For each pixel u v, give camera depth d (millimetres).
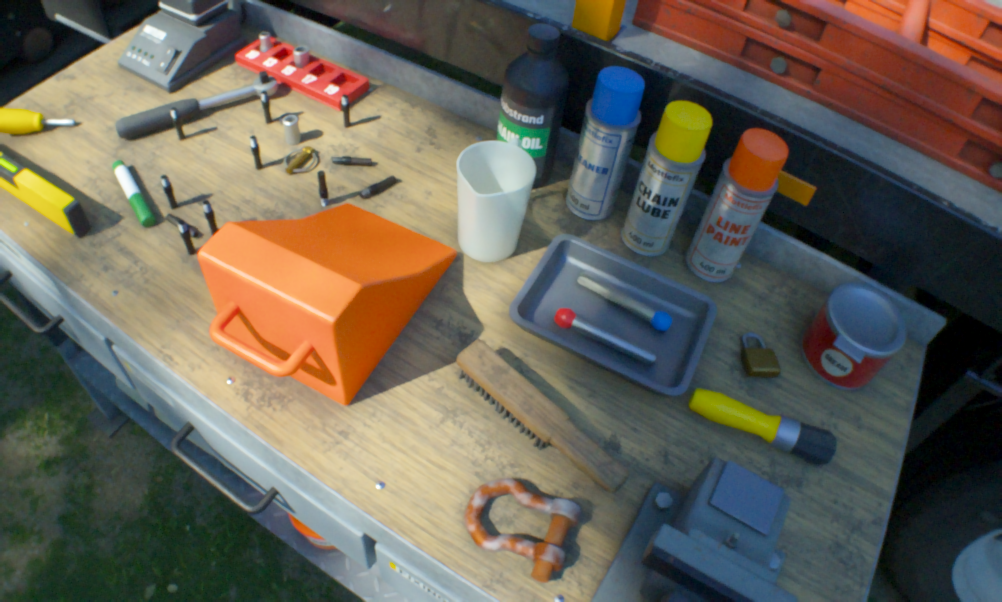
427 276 771
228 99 984
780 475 689
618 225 900
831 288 843
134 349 750
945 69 687
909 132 767
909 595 1267
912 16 791
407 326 775
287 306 608
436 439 691
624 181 928
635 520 639
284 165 916
